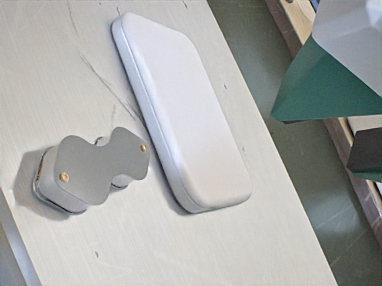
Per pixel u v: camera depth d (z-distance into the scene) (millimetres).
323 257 432
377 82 72
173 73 302
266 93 828
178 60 316
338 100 87
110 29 288
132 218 231
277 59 818
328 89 85
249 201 349
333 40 68
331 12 67
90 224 206
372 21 62
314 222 813
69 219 197
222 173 300
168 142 269
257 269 316
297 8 880
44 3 243
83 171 197
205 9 447
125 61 280
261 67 828
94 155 208
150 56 286
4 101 193
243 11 833
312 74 83
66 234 192
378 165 109
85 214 206
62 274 181
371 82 73
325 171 803
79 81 242
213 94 341
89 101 242
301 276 372
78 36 257
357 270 793
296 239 395
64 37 246
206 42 412
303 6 947
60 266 182
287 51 812
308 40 96
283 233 377
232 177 310
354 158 115
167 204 261
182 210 271
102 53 270
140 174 230
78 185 191
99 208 215
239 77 444
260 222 350
